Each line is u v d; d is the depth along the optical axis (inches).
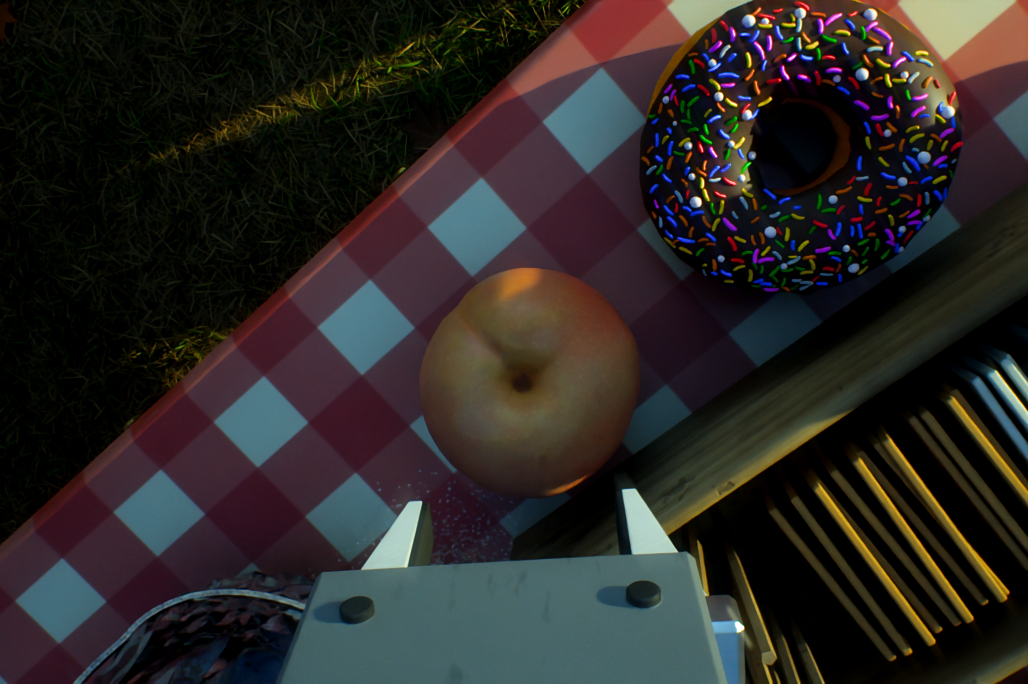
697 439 14.28
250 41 49.70
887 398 13.48
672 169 13.20
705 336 15.25
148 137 50.76
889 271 14.86
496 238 15.17
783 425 12.60
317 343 15.71
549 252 15.16
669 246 13.82
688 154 13.05
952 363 13.10
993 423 12.84
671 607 6.72
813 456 14.75
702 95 12.82
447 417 12.85
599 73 14.57
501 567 7.32
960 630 13.78
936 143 12.58
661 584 6.98
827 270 13.27
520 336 12.66
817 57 12.61
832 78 12.74
